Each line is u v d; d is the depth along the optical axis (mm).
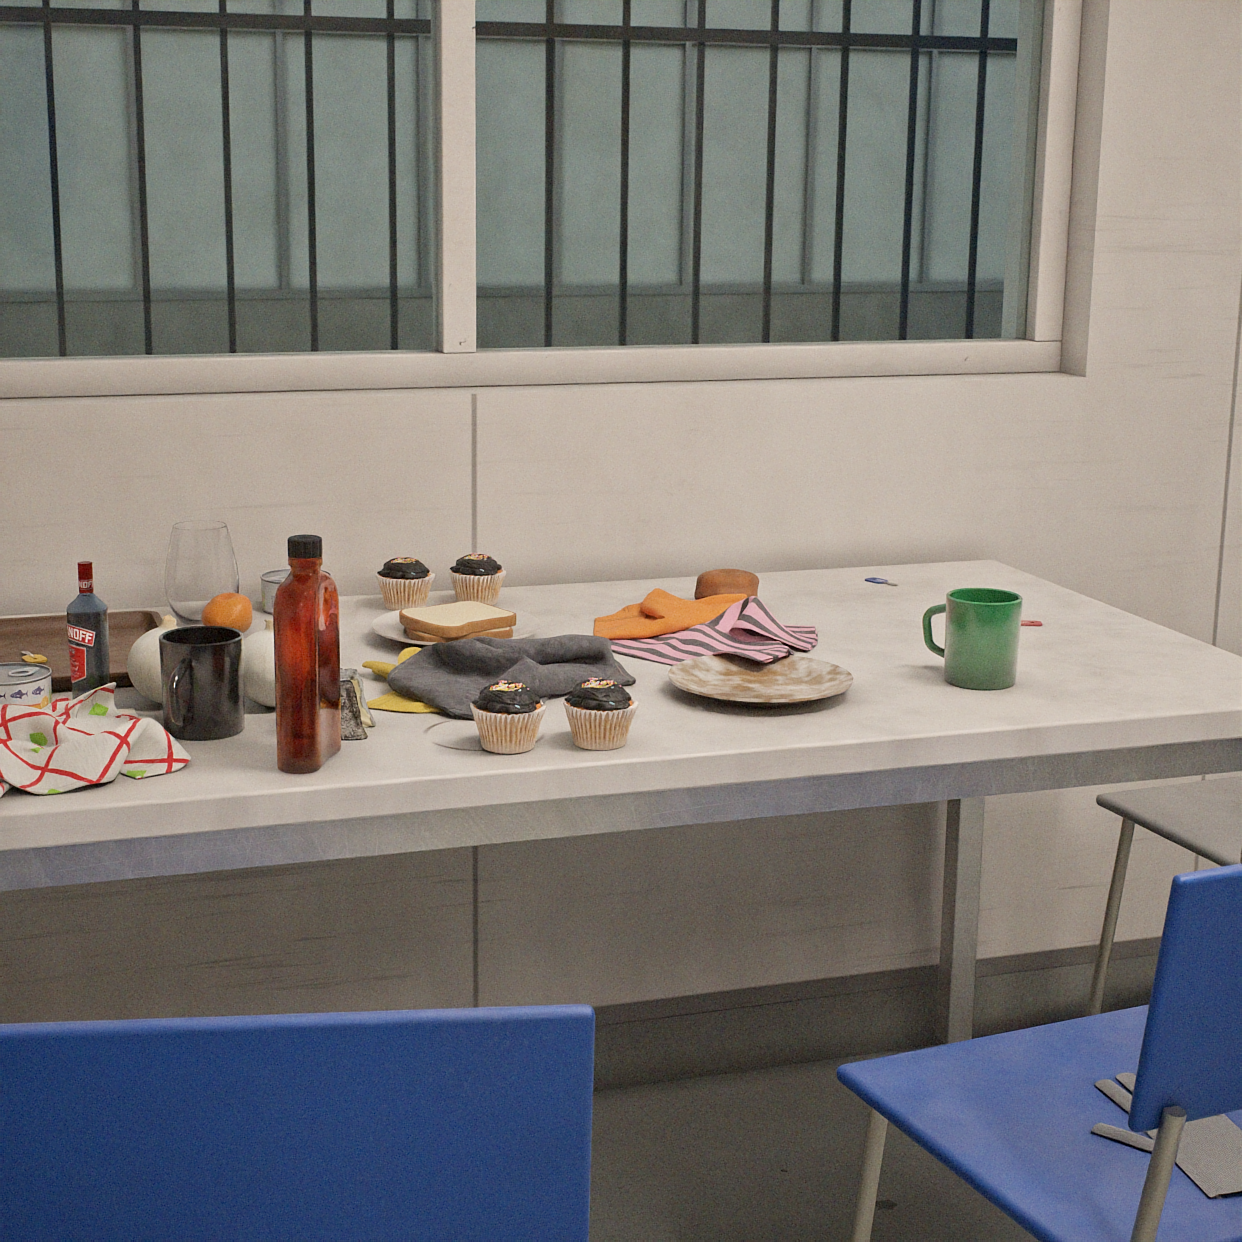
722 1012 2962
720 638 2378
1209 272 2952
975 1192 2655
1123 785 3099
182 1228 1278
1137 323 2933
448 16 2600
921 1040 3082
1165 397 2974
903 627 2483
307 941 2737
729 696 2136
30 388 2537
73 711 1994
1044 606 2608
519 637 2330
